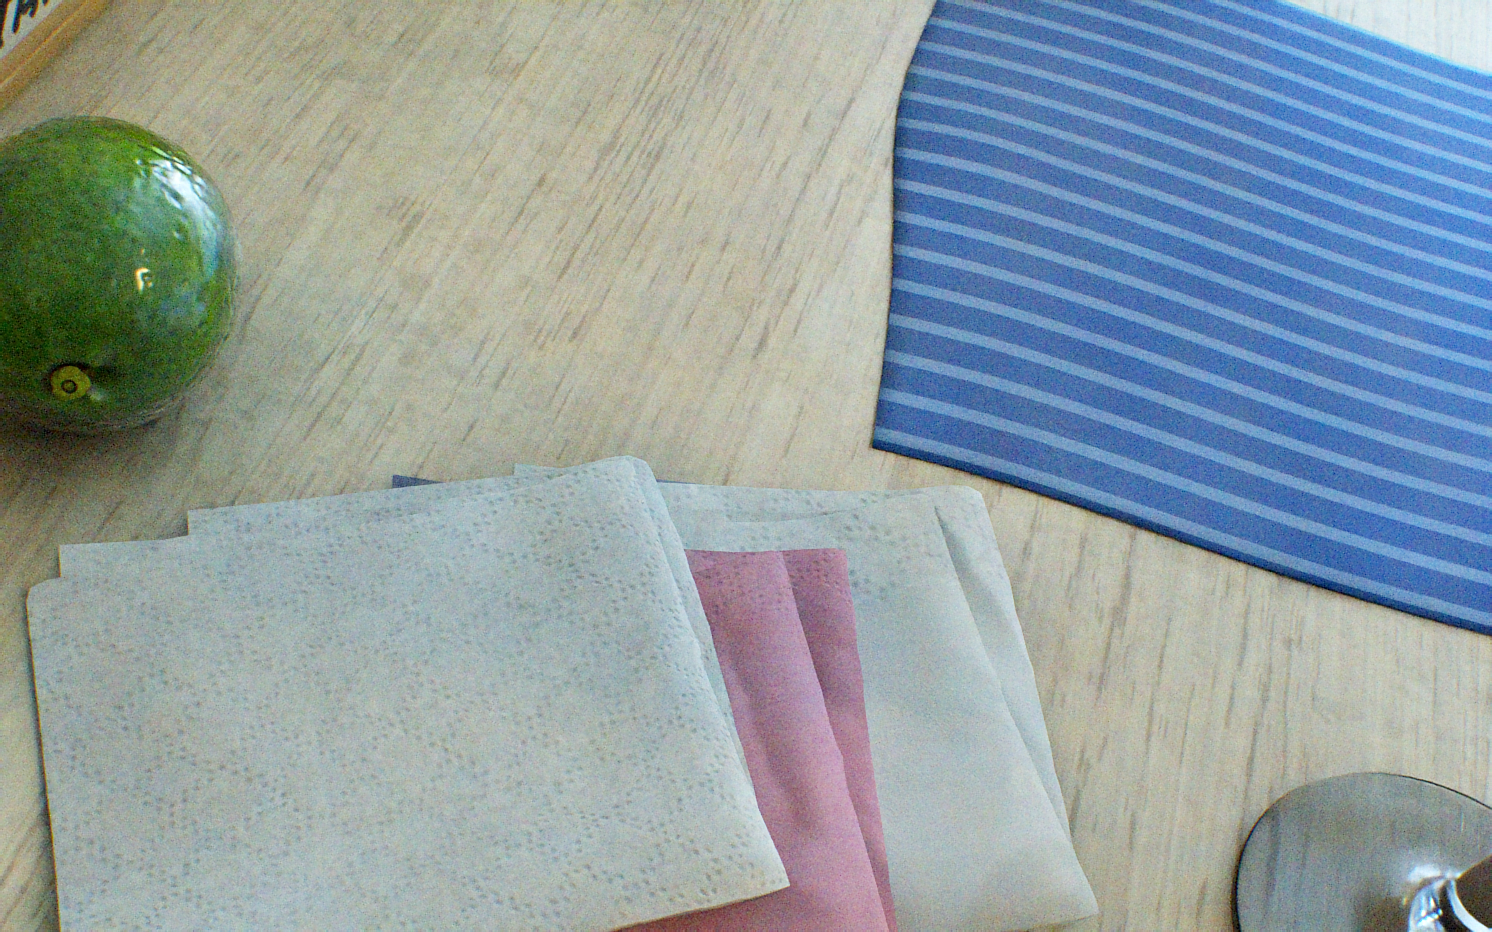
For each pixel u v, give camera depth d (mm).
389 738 322
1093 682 381
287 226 413
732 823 311
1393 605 413
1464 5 593
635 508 355
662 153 458
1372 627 408
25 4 408
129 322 334
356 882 302
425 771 318
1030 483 412
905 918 321
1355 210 507
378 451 378
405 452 380
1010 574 395
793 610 349
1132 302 460
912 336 434
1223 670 391
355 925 295
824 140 475
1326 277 484
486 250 422
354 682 329
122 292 332
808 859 316
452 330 404
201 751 319
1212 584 406
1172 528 413
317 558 347
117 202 334
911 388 423
